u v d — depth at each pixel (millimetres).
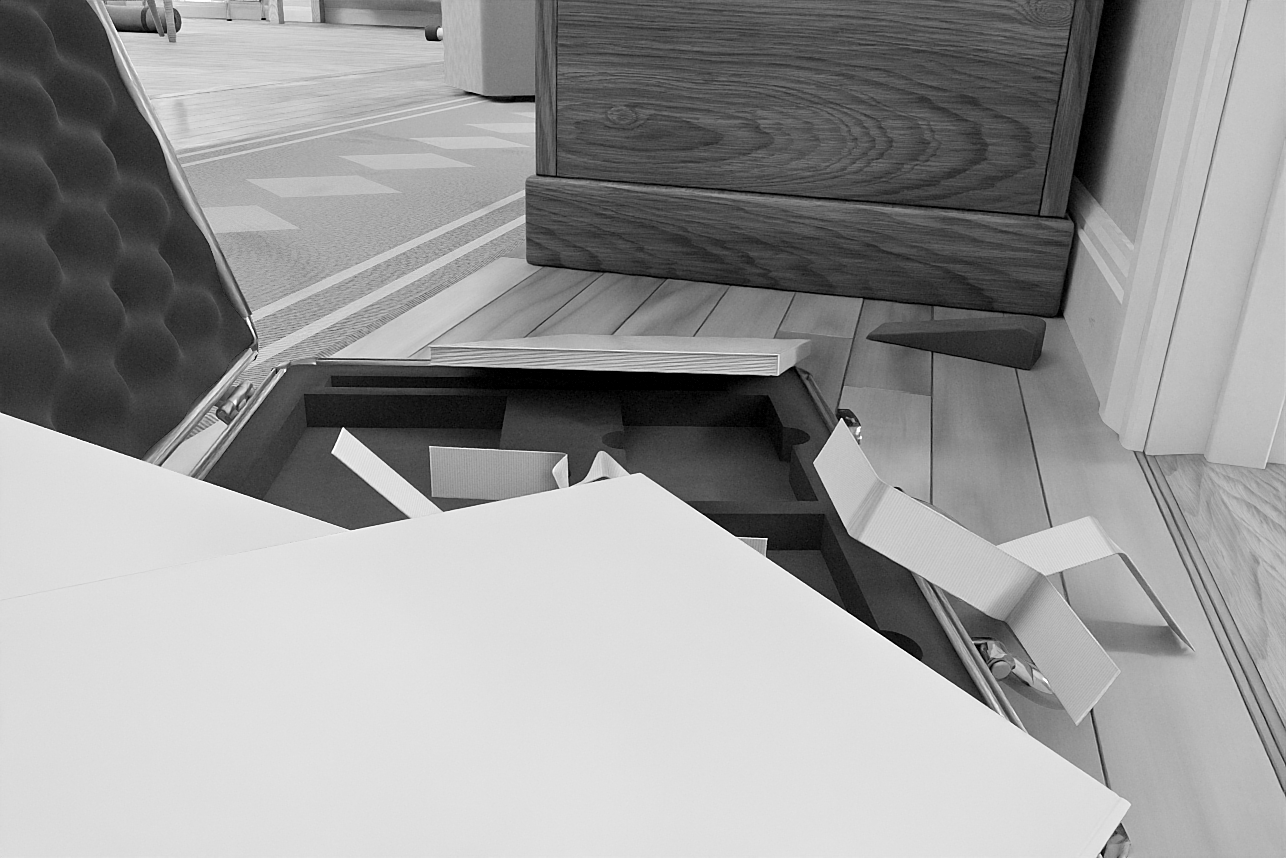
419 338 732
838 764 230
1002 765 251
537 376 544
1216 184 527
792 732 235
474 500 449
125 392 403
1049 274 826
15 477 245
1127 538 492
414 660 215
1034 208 818
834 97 825
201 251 513
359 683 203
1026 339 709
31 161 392
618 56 856
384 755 188
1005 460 572
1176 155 556
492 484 409
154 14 4322
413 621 227
